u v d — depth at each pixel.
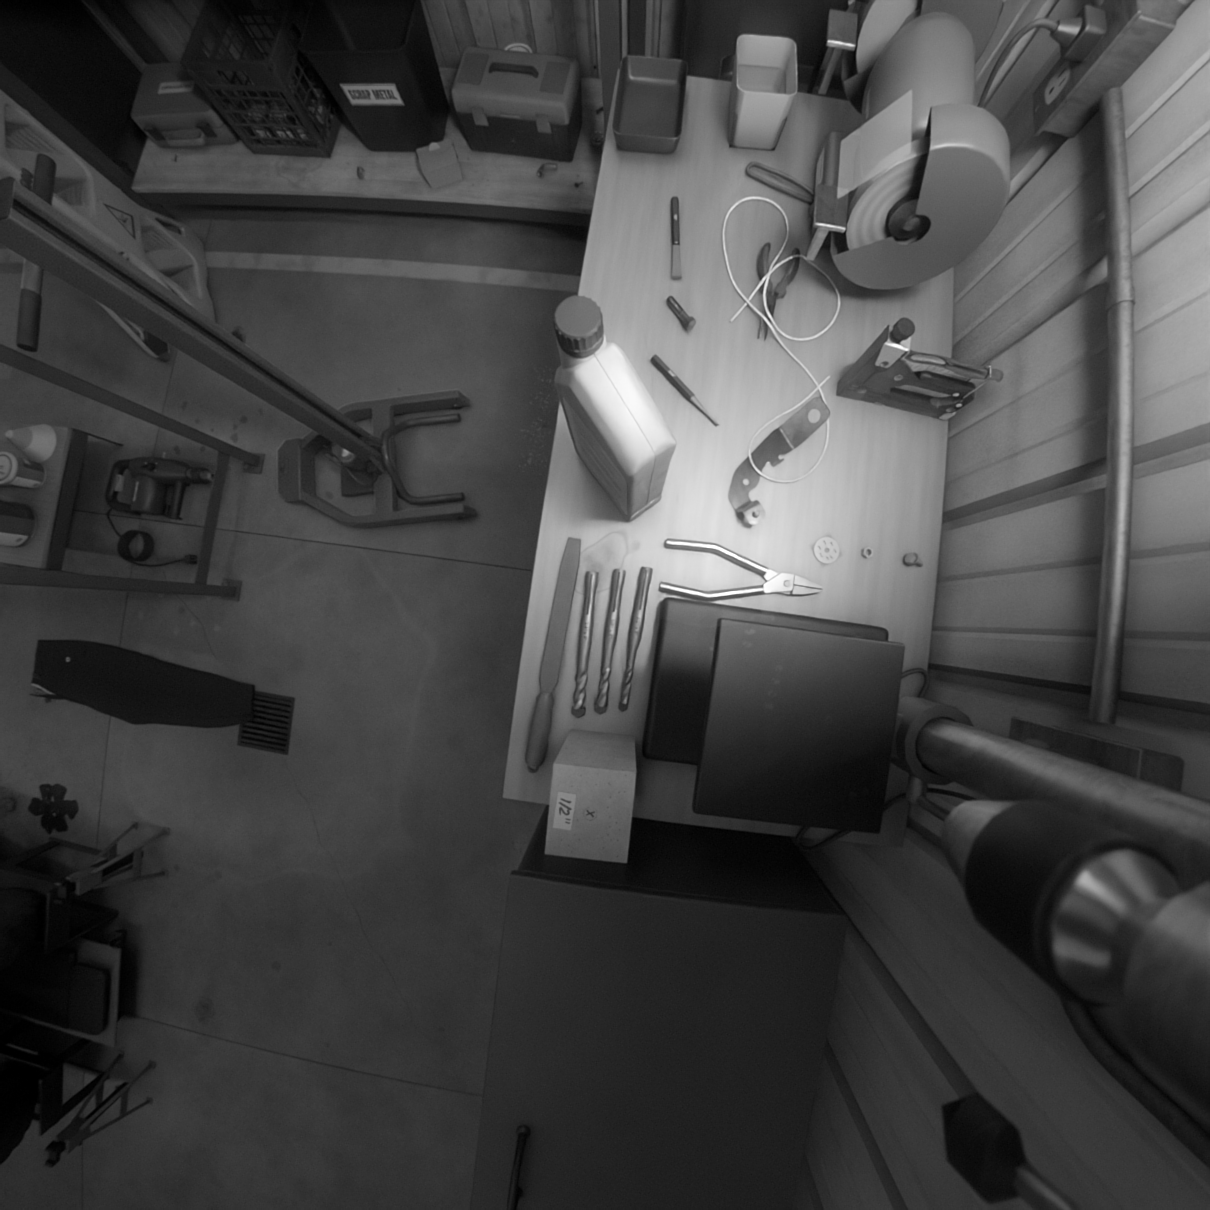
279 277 1.459
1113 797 0.188
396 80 1.082
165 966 1.364
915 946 0.495
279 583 1.415
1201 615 0.271
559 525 0.562
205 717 1.385
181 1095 1.344
